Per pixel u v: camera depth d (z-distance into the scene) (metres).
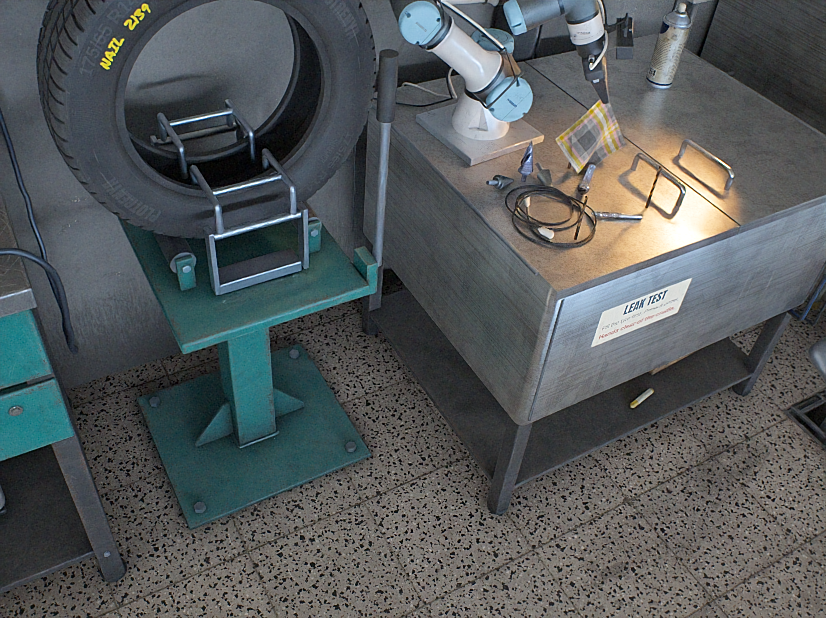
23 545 1.679
